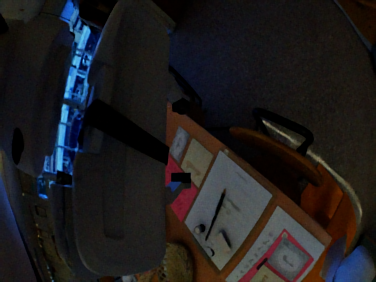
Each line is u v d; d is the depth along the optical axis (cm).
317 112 77.8
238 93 129.5
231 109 132.5
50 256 314.5
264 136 38.5
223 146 50.2
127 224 8.1
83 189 6.3
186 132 63.7
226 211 44.5
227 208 44.5
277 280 27.0
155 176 10.6
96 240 6.2
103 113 6.8
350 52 41.7
